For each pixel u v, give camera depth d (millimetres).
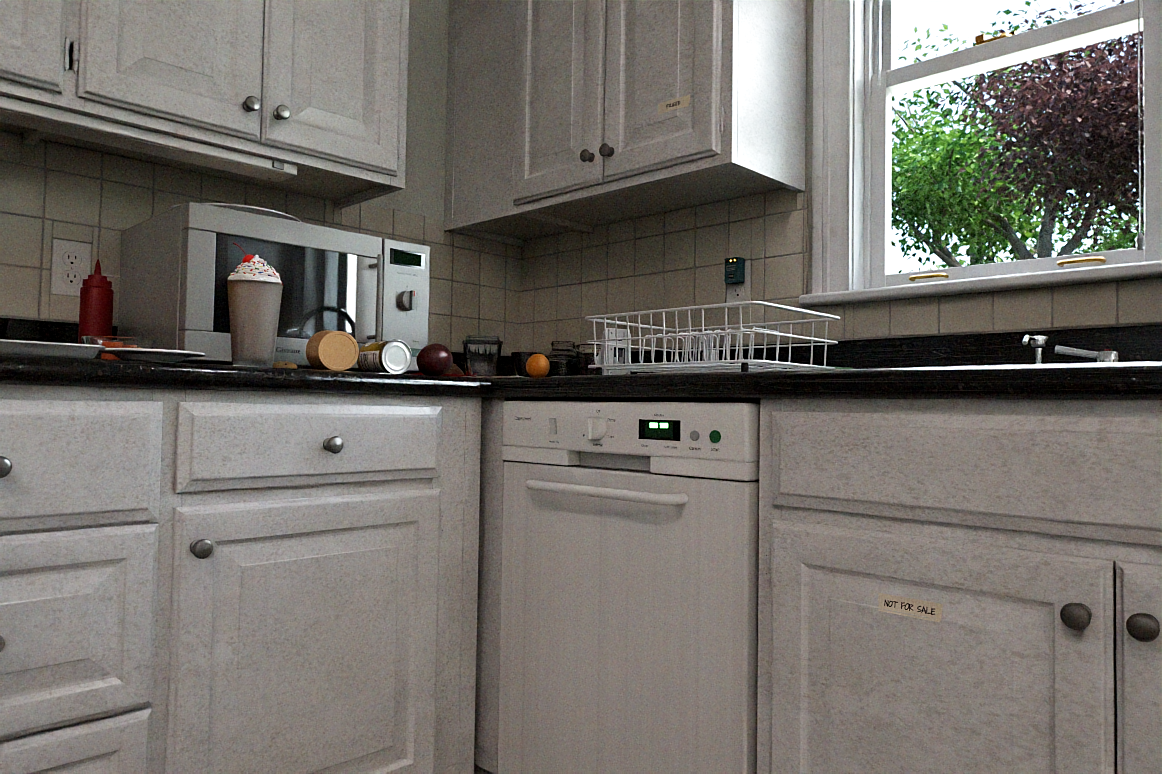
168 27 1525
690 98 1735
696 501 1309
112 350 1209
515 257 2563
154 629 1218
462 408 1651
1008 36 1646
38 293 1643
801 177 1875
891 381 1074
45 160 1657
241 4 1624
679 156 1742
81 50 1427
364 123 1823
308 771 1383
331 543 1423
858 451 1118
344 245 1654
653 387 1359
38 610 1107
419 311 1783
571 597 1499
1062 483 943
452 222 2343
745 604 1239
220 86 1596
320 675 1401
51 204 1662
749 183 1891
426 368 1648
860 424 1123
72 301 1686
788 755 1176
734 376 1253
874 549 1097
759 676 1237
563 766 1498
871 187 1838
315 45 1738
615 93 1881
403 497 1524
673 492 1342
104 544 1164
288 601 1361
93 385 1155
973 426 1019
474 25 2307
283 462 1357
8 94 1366
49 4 1387
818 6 1860
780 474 1202
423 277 1791
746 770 1232
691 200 2053
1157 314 1399
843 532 1136
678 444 1334
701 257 2084
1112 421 917
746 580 1240
